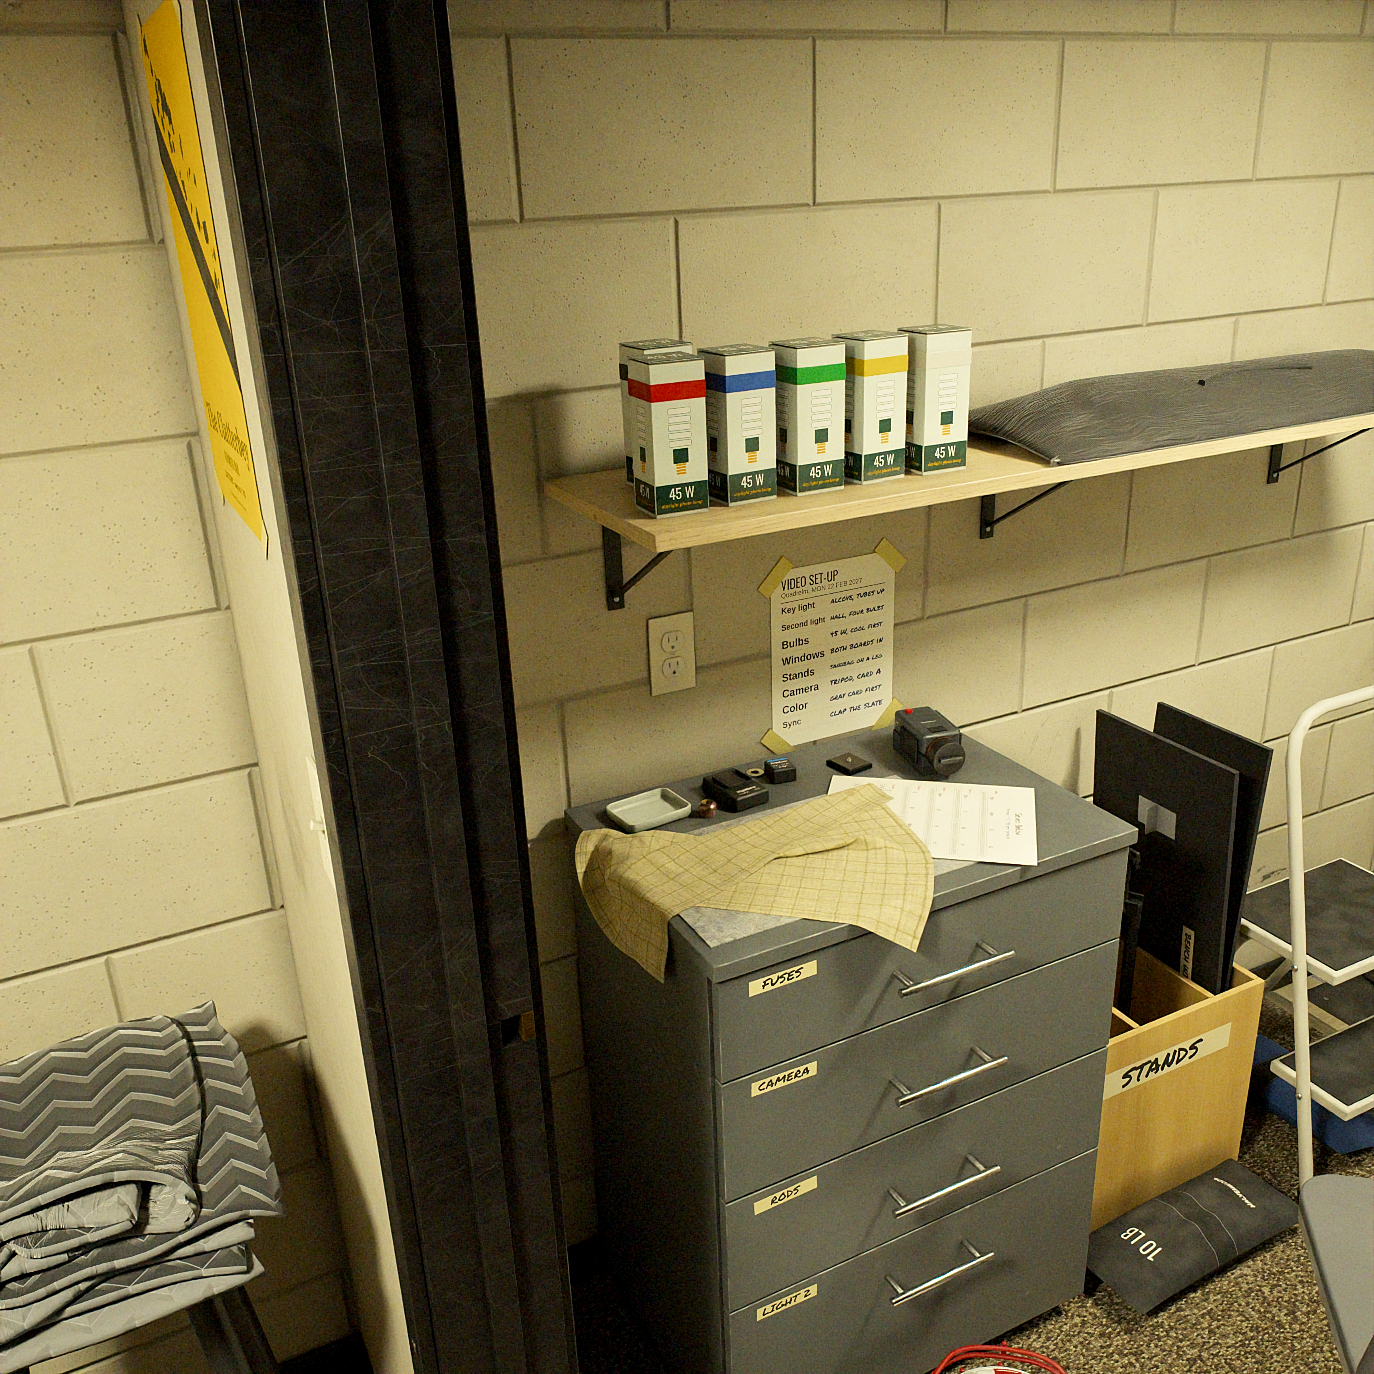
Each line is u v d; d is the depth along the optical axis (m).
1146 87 1.863
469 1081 1.078
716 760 1.897
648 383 1.369
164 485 1.432
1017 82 1.763
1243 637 2.349
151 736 1.513
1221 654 2.337
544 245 1.539
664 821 1.726
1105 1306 2.013
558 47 1.474
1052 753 2.218
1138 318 1.995
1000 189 1.806
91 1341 1.122
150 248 1.352
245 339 0.999
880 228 1.739
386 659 0.939
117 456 1.401
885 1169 1.666
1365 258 2.180
